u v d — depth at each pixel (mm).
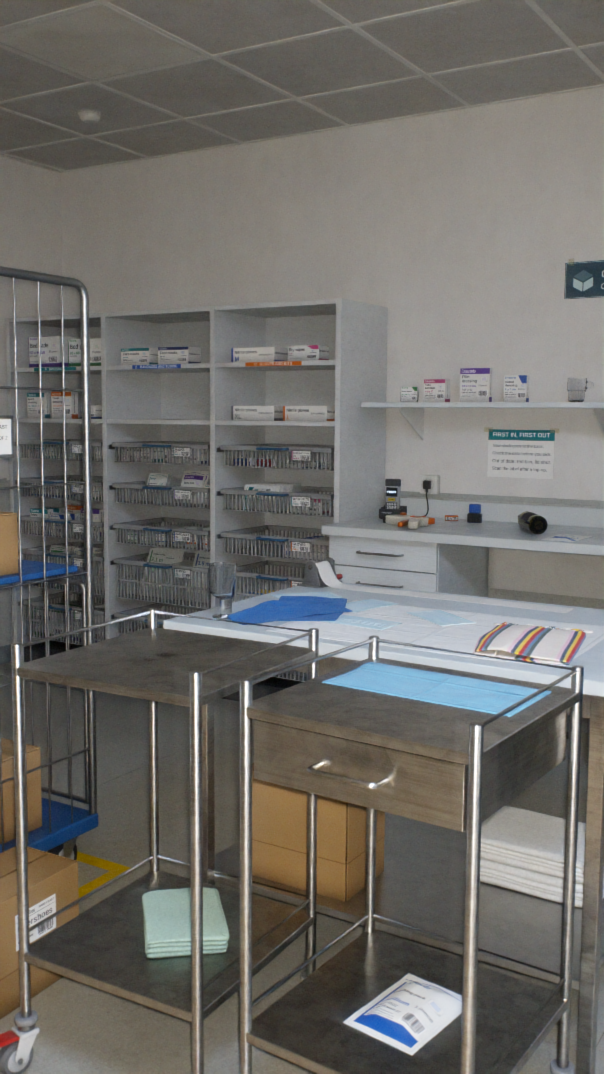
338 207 4845
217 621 2499
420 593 2910
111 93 4313
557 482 4418
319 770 1705
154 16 3476
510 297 4450
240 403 4953
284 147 4967
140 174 5440
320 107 4489
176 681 1934
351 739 1654
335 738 1680
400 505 4788
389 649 2212
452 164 4531
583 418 4334
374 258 4772
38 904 2399
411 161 4631
